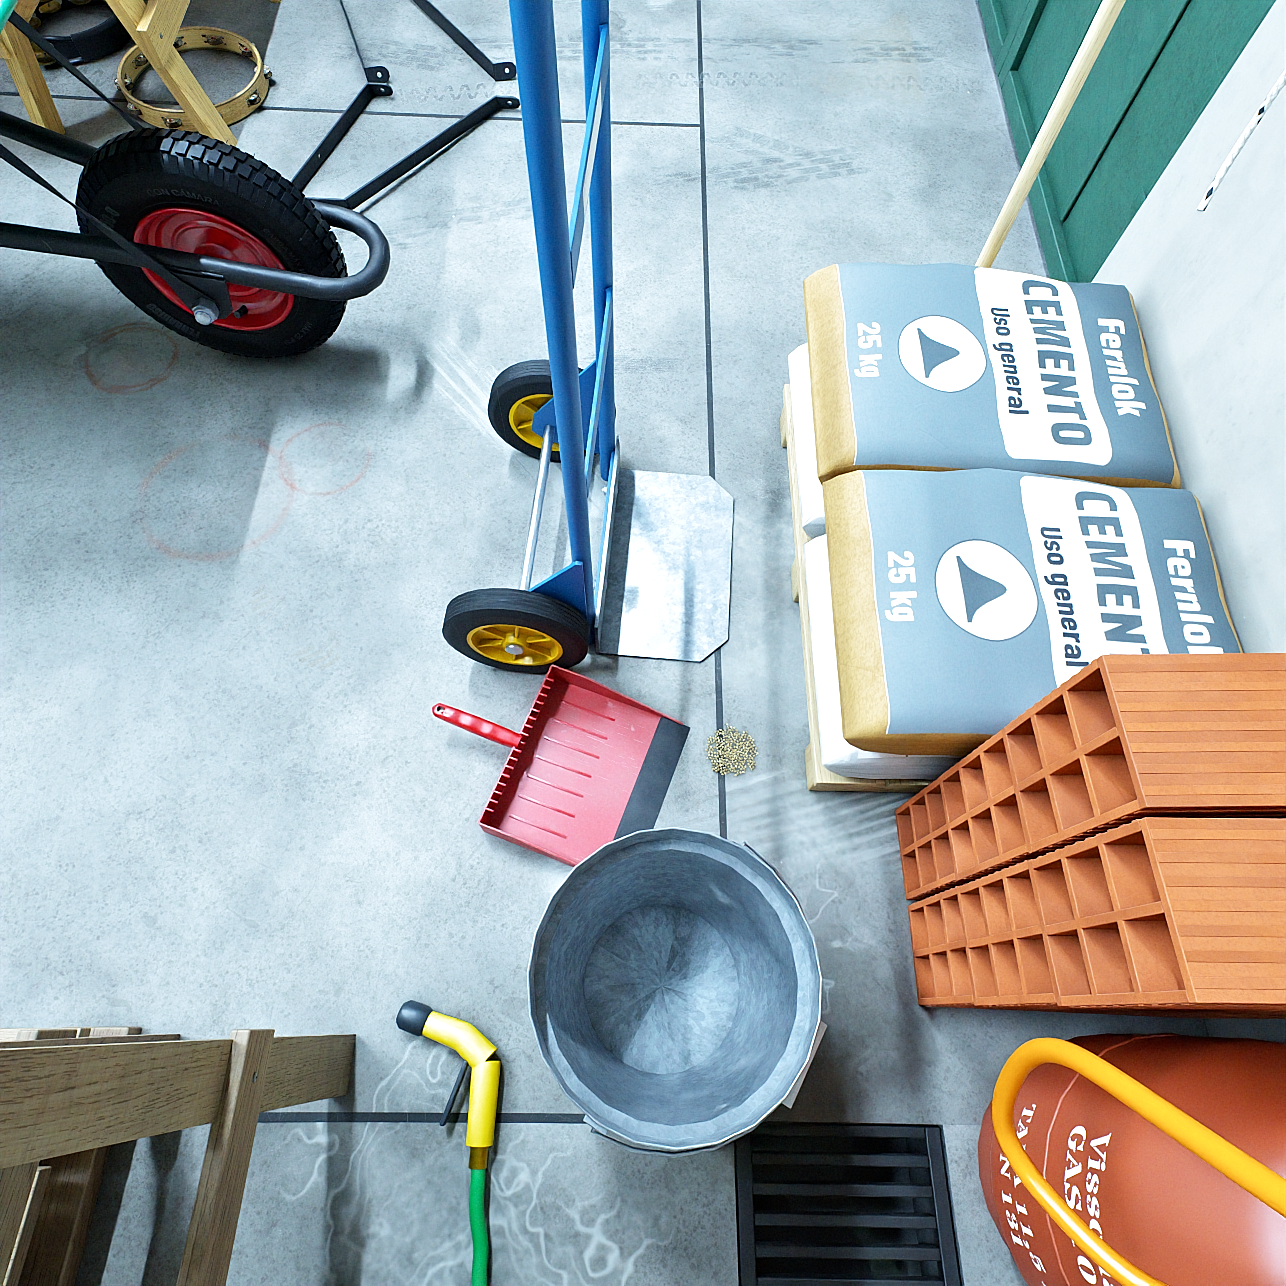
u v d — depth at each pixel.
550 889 1.067
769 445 1.383
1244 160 0.993
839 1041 1.001
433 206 1.607
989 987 0.856
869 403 1.020
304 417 1.382
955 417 1.018
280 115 1.706
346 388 1.410
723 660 1.212
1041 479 0.978
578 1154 0.945
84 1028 0.868
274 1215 0.914
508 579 1.260
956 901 0.955
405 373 1.428
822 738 1.011
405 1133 0.949
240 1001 1.003
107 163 1.109
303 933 1.037
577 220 0.628
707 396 1.424
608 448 1.253
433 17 1.838
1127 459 1.022
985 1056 0.998
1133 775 0.594
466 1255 0.903
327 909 1.050
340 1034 0.967
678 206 1.626
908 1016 1.015
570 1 1.903
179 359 1.427
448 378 1.426
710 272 1.551
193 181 1.115
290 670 1.187
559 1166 0.939
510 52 1.818
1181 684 0.620
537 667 1.166
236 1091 0.718
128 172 1.109
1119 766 0.652
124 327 1.453
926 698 0.856
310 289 1.210
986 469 0.984
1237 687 0.620
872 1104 0.974
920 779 1.062
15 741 1.133
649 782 1.125
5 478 1.313
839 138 1.724
